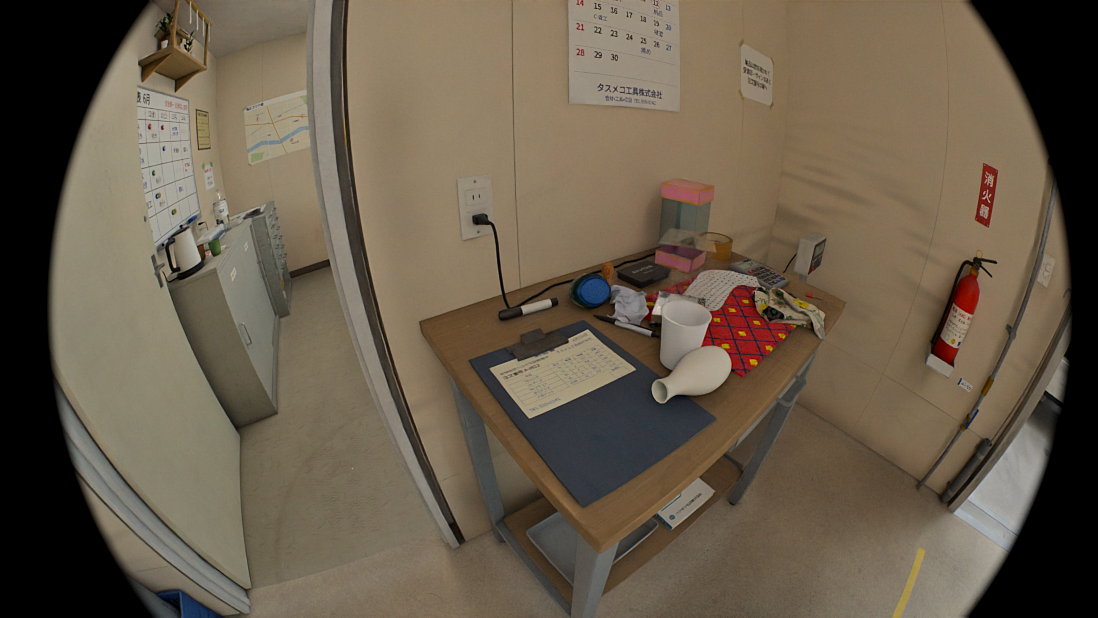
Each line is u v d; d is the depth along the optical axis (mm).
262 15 1385
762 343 626
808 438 1448
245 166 2397
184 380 929
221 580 574
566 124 730
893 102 836
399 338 703
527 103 659
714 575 958
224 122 2049
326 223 552
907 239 997
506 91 622
